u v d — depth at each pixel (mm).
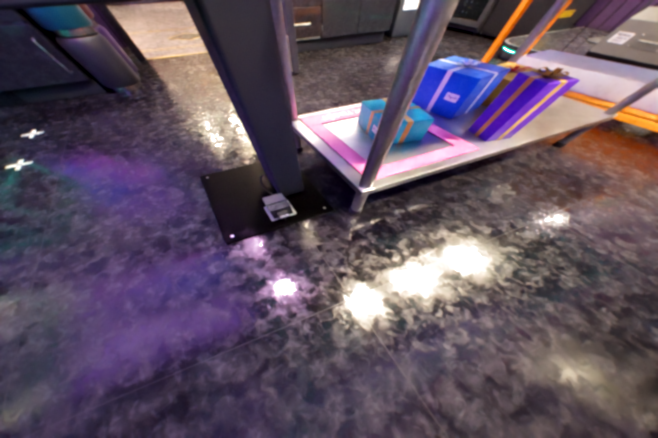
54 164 924
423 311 537
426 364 469
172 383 453
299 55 1833
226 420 416
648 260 618
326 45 1923
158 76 1559
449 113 769
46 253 651
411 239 670
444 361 472
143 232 696
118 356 484
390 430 406
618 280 582
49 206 772
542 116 790
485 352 482
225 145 1001
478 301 551
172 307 549
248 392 442
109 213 748
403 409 424
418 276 595
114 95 1361
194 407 429
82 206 770
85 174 881
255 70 343
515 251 640
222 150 977
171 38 2226
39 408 430
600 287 571
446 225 702
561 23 1854
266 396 438
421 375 457
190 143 1014
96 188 828
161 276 602
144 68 1668
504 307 542
